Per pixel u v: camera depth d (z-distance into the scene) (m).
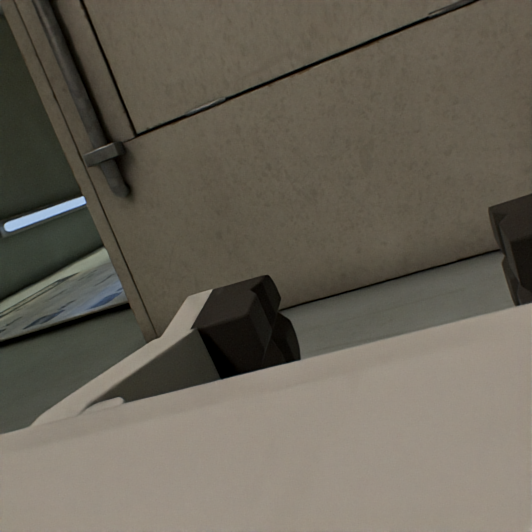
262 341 0.085
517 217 0.077
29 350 1.003
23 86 2.416
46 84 0.676
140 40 0.638
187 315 0.091
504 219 0.079
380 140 0.615
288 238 0.667
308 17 0.595
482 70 0.576
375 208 0.636
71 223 2.457
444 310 0.522
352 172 0.631
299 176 0.644
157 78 0.646
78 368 0.777
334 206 0.645
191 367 0.083
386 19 0.581
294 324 0.632
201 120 0.649
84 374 0.739
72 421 0.052
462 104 0.588
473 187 0.609
